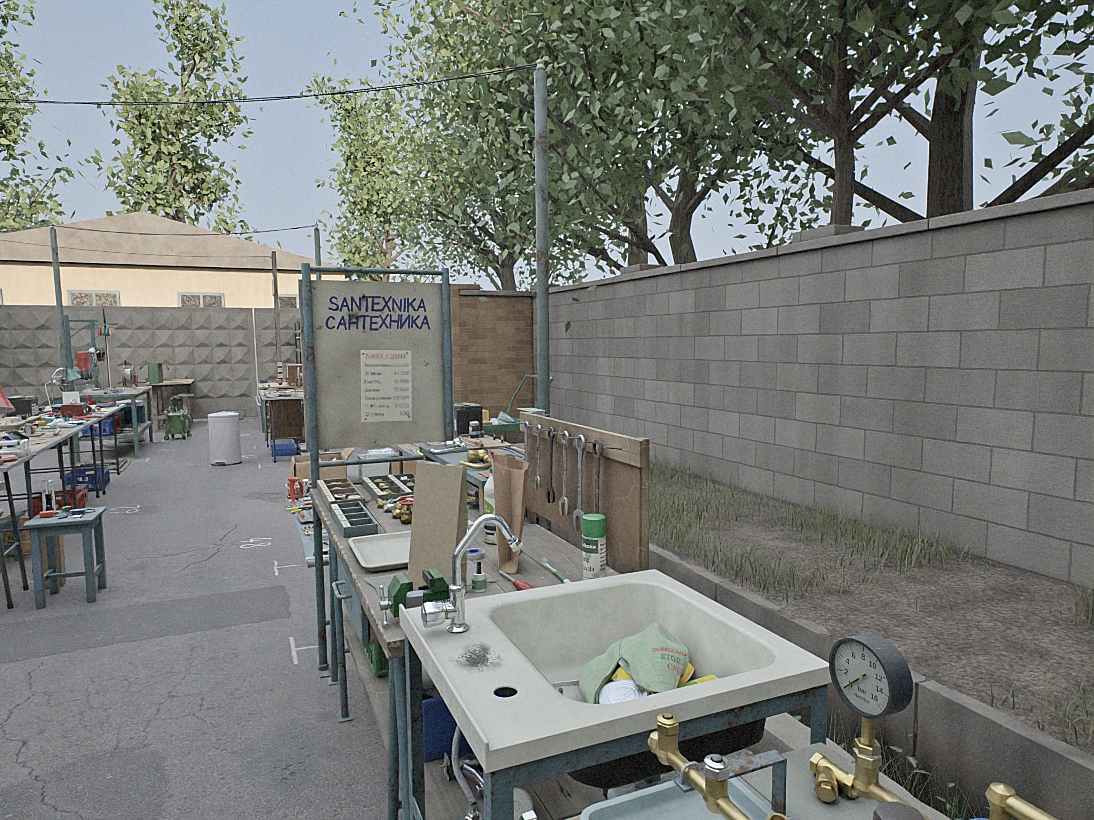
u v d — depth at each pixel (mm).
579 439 1790
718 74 5859
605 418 7537
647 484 1576
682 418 6222
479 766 1764
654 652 1173
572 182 6804
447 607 1209
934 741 2396
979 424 3735
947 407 3896
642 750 960
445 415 3029
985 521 3734
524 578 1695
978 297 3706
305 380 2809
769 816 651
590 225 7710
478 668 1080
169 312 12110
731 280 5517
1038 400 3459
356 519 2153
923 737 2435
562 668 1389
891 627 2928
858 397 4446
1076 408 3307
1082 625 2928
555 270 9258
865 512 4443
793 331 4932
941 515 3964
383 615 1414
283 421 9435
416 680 1337
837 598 3254
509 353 9165
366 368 2898
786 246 4913
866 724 743
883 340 4255
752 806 841
